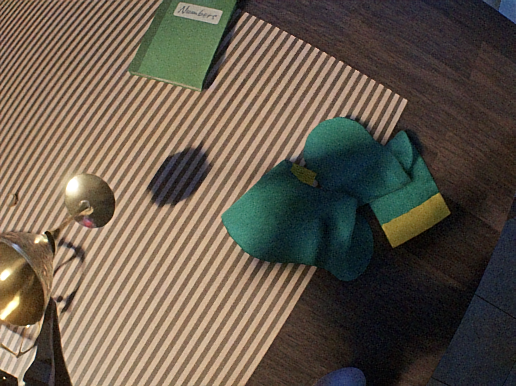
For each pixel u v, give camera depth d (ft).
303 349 1.617
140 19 1.931
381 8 1.986
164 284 1.655
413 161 1.796
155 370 1.573
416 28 1.966
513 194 1.781
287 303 1.650
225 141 1.795
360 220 1.727
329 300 1.664
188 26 1.878
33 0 1.971
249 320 1.632
